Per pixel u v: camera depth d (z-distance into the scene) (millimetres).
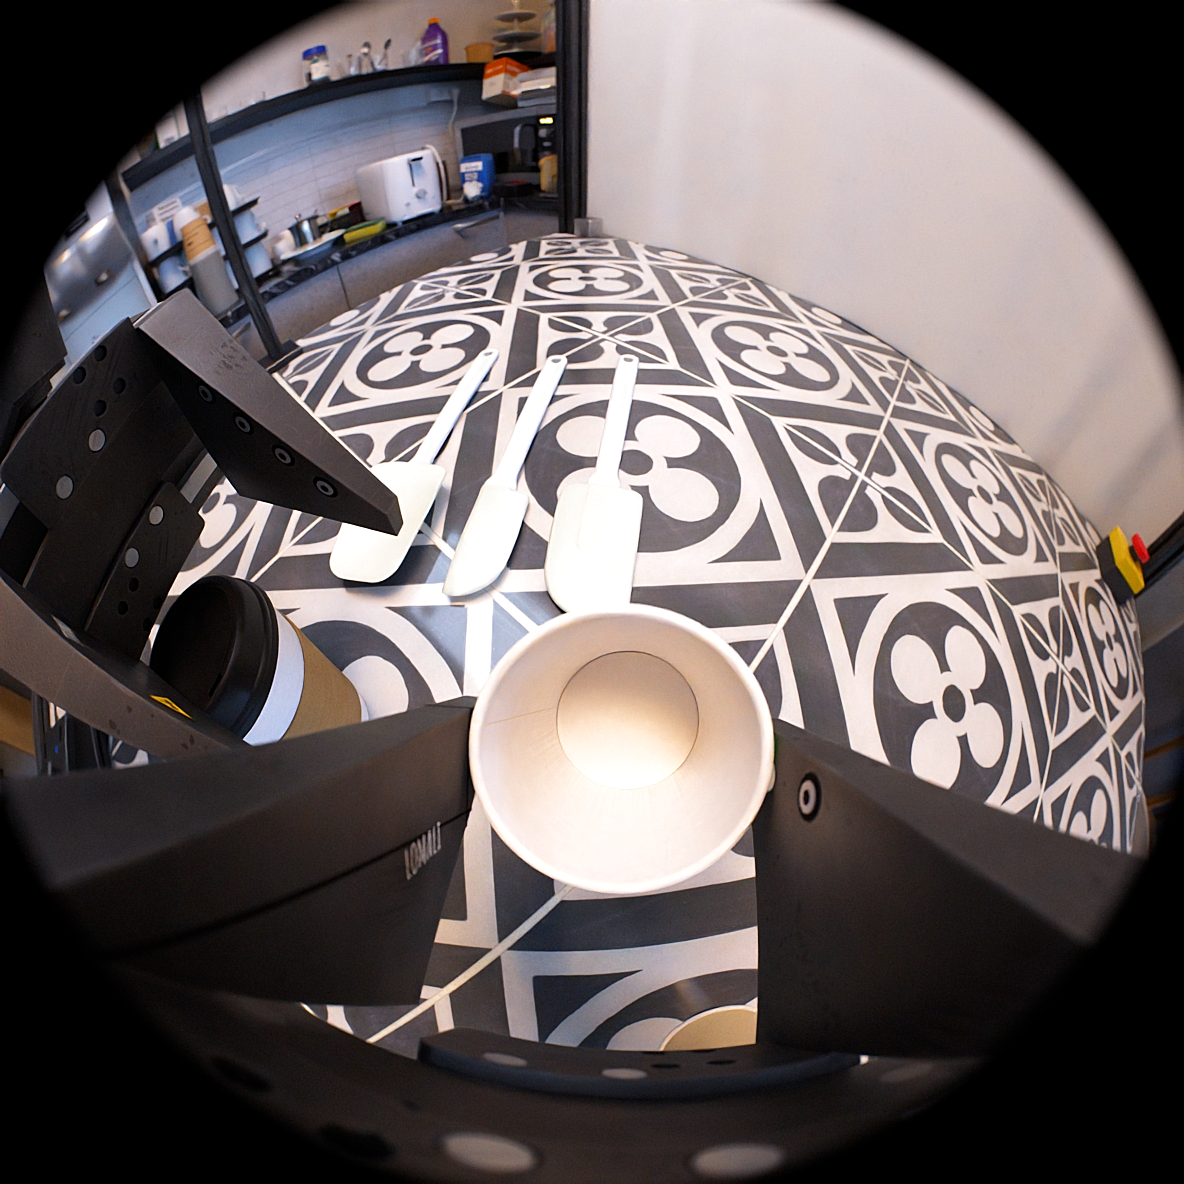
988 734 171
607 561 224
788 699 193
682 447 281
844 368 365
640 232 553
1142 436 143
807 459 281
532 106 628
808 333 404
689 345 360
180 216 321
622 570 222
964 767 163
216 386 65
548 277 460
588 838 89
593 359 340
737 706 85
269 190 583
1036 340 236
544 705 118
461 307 414
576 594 215
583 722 129
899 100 131
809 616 217
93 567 54
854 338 417
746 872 151
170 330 52
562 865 75
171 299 51
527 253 531
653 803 108
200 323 59
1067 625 206
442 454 278
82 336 275
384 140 708
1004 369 303
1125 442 175
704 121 320
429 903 57
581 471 268
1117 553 206
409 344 370
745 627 214
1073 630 203
